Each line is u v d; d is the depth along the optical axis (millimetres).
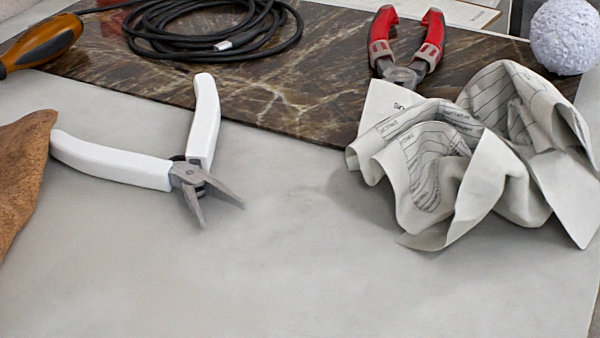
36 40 500
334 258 334
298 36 535
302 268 328
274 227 354
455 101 448
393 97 418
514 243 338
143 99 471
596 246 333
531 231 345
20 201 354
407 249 338
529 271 321
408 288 315
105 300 311
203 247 342
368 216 360
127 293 315
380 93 417
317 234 349
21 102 475
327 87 469
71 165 398
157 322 299
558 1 451
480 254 332
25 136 387
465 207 311
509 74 359
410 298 310
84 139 430
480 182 304
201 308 306
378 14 540
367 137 352
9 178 373
